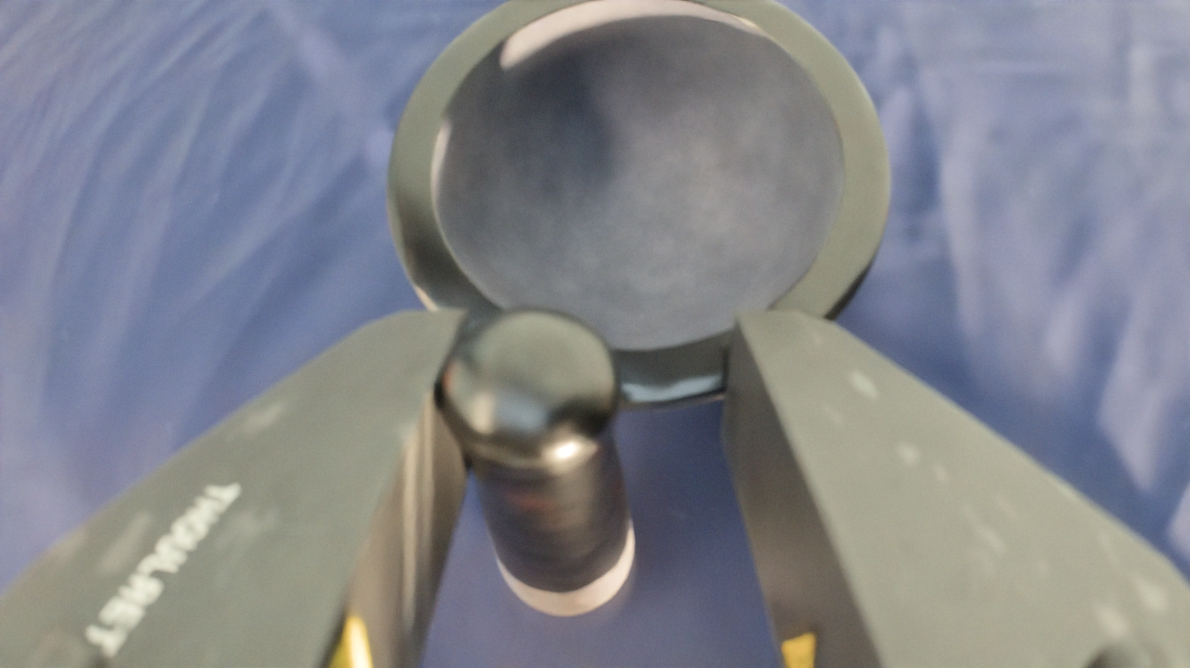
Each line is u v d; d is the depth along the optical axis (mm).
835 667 53
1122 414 161
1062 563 51
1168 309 168
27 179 213
